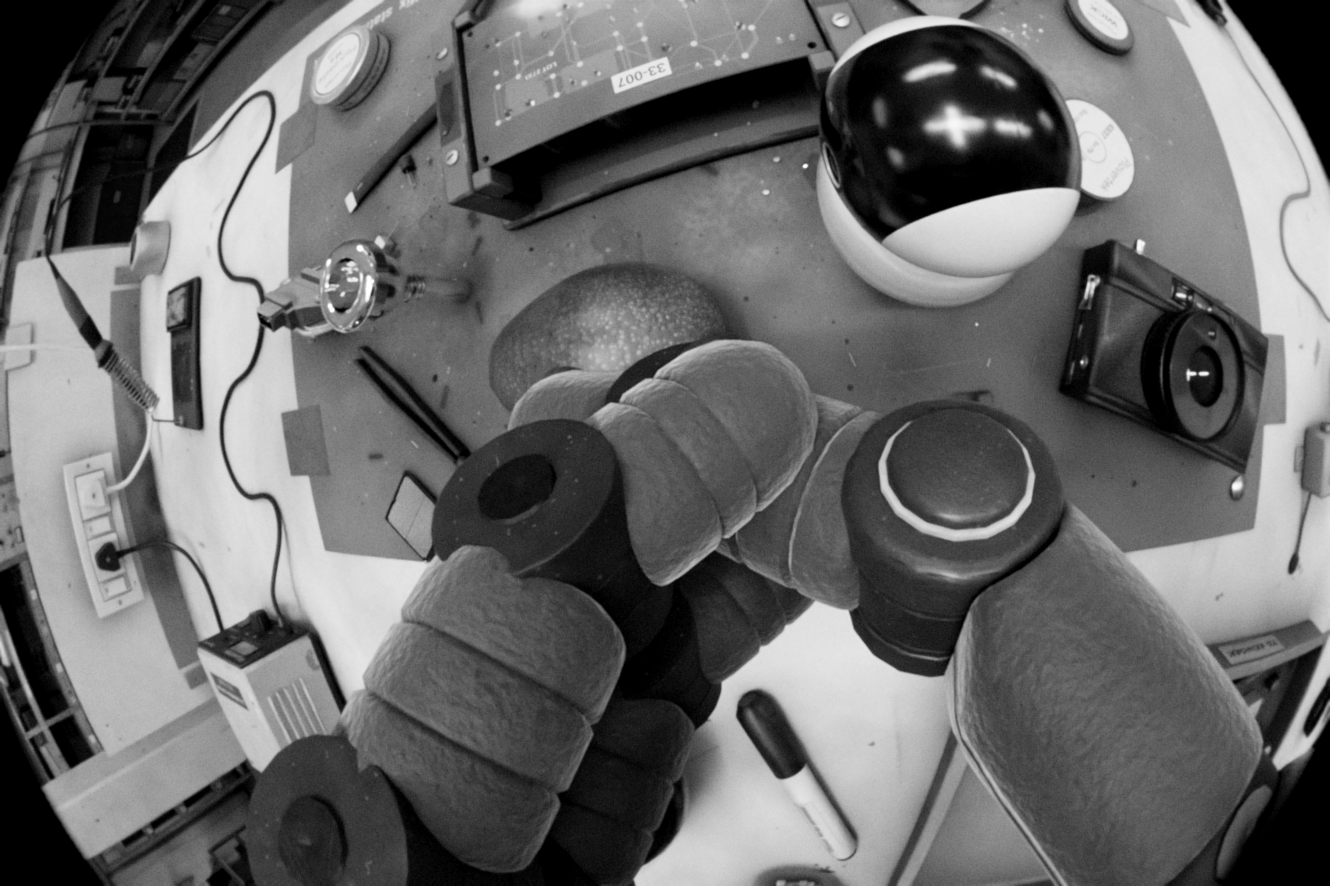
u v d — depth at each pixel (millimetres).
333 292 202
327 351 315
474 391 281
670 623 75
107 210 1656
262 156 320
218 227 353
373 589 342
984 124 81
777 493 65
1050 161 81
